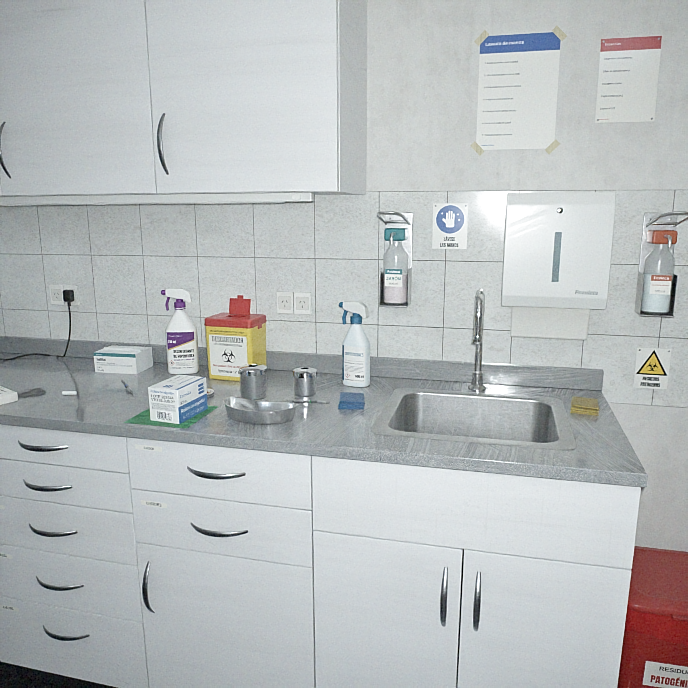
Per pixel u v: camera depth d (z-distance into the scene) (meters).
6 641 1.753
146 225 1.991
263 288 1.938
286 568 1.463
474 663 1.394
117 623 1.632
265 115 1.495
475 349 1.730
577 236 1.561
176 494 1.499
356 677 1.481
